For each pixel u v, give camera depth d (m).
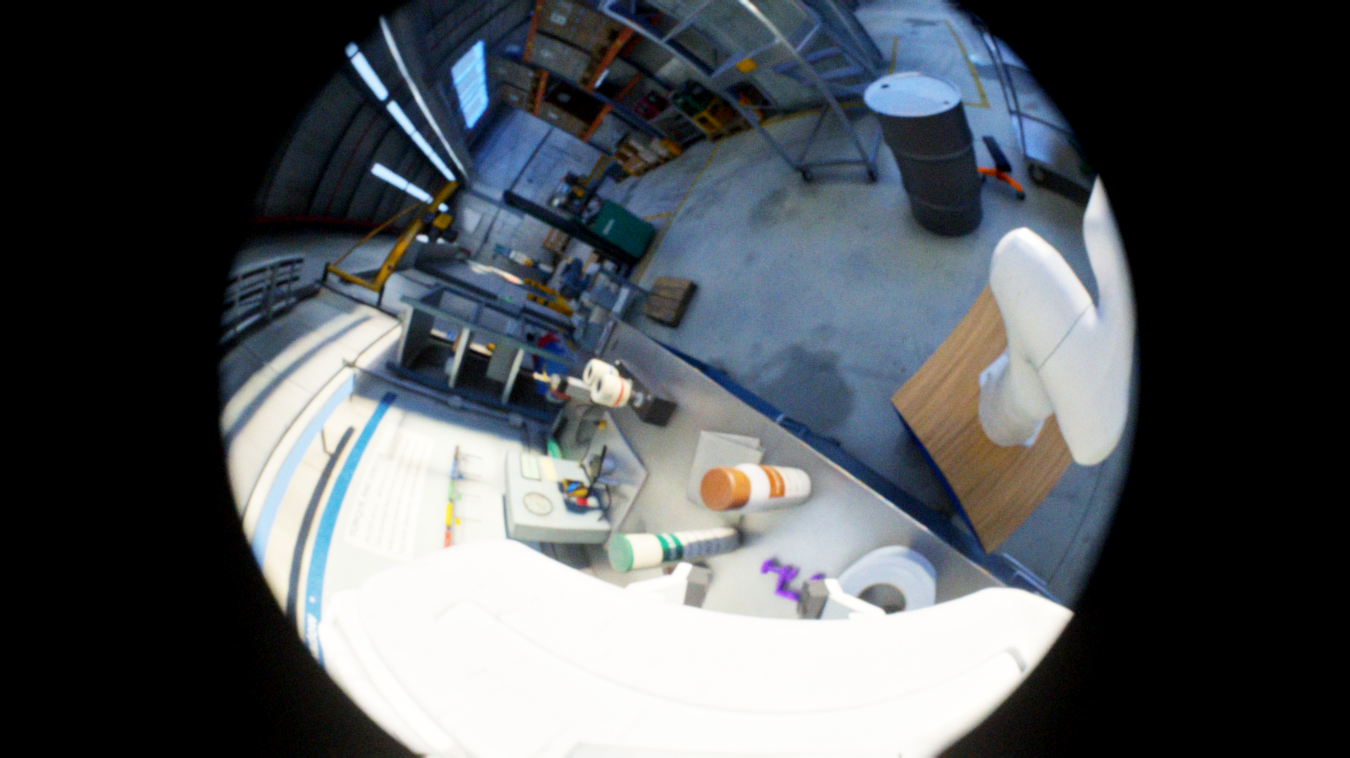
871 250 1.277
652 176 4.669
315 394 0.459
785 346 1.575
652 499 0.679
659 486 0.675
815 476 0.410
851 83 1.314
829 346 1.362
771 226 1.934
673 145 3.861
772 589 0.381
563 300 6.307
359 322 1.060
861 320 1.253
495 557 0.068
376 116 1.200
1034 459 0.204
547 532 0.631
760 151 2.343
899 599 0.229
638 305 3.134
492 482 0.891
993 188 0.641
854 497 0.350
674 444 0.684
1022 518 0.186
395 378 0.991
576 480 0.813
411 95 1.731
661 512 0.641
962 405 0.369
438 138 3.957
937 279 0.956
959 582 0.172
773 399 1.533
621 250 3.405
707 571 0.105
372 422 0.660
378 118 1.363
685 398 0.706
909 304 1.063
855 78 1.220
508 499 0.660
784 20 0.936
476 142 6.463
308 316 0.630
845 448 1.146
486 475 0.903
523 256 8.529
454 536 0.572
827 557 0.342
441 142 4.298
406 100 1.729
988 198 0.683
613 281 3.911
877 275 1.226
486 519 0.721
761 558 0.422
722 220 2.441
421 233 6.253
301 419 0.245
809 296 1.536
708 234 2.539
